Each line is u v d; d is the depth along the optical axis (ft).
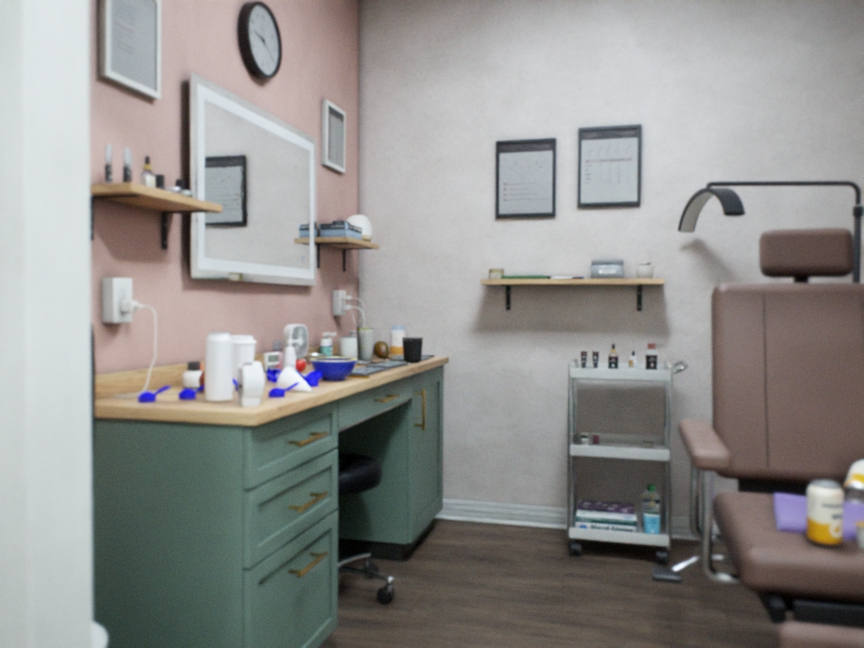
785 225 10.139
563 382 10.994
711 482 5.096
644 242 10.640
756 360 6.374
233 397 6.083
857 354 6.178
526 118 11.051
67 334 3.385
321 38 10.279
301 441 5.876
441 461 10.927
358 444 9.574
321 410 6.566
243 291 8.256
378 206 11.707
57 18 3.304
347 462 8.296
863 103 9.851
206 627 5.435
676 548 10.099
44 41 3.232
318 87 10.198
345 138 11.199
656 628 7.590
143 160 6.520
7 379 3.193
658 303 10.607
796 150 10.081
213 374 5.732
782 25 10.092
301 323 9.748
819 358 6.247
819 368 6.232
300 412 6.139
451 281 11.417
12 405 3.189
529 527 11.020
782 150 10.127
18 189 3.154
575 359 10.643
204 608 5.436
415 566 9.353
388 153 11.642
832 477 6.063
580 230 10.877
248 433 5.316
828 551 4.631
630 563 9.501
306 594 6.358
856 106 9.874
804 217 10.073
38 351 3.219
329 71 10.568
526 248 11.095
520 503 11.209
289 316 9.396
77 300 3.445
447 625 7.636
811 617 4.443
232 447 5.343
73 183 3.411
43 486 3.255
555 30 10.907
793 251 6.512
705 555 5.111
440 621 7.731
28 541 3.186
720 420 6.374
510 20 11.081
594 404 10.881
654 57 10.545
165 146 6.829
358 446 9.575
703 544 5.120
